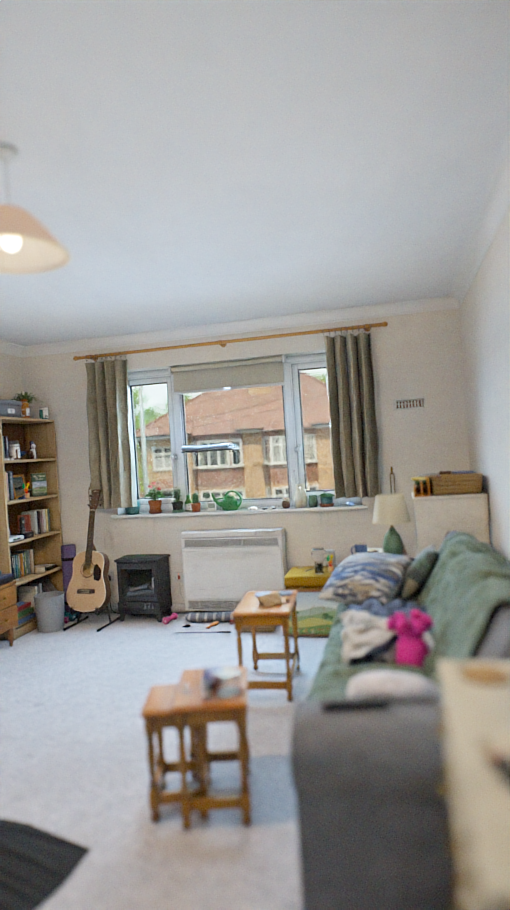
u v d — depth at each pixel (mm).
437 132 2048
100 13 1405
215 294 3954
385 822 1578
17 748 2800
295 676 3468
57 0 1358
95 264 3197
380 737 1554
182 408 5171
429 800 1543
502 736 1038
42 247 2094
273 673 3536
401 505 3702
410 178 2393
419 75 1722
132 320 4547
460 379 4470
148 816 2204
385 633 2428
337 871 1609
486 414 3508
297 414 4932
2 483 4525
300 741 1594
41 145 1970
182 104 1790
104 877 1897
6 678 3735
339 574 3183
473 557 2523
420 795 1539
